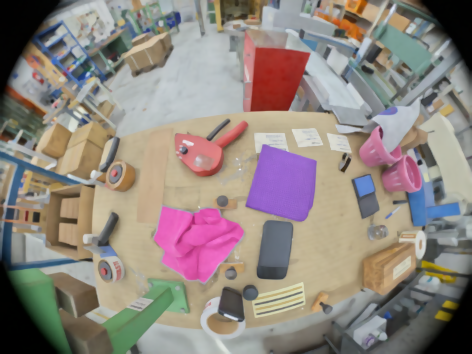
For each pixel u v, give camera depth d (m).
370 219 0.333
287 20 0.477
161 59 1.906
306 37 0.407
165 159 0.392
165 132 0.423
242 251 0.318
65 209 0.364
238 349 0.734
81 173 0.956
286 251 0.300
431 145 0.290
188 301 0.269
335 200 0.356
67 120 1.769
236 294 0.253
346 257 0.301
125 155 0.401
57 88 1.082
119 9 2.061
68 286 0.055
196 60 2.015
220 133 0.421
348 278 0.279
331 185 0.370
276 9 0.441
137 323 0.121
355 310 0.805
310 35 0.387
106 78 2.185
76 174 0.939
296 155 0.386
